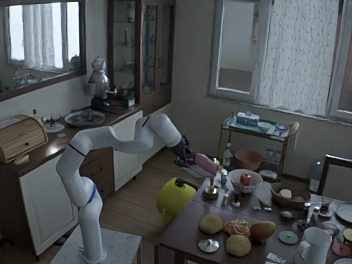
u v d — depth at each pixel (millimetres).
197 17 3548
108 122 2792
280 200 1905
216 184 2141
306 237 1487
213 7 3452
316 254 1371
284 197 1933
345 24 2928
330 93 3249
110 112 3005
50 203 2290
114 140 1240
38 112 2608
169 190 2767
